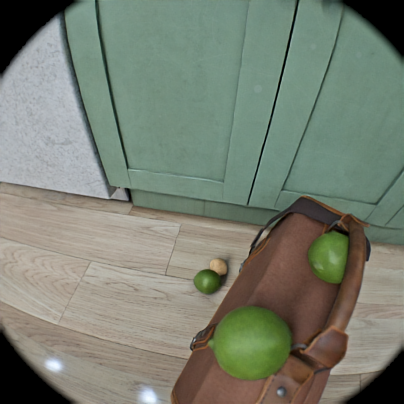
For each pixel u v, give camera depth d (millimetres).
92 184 592
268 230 715
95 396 367
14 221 669
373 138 398
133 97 419
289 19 284
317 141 426
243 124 419
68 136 483
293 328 219
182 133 462
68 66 369
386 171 444
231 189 545
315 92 354
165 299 534
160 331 479
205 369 208
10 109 444
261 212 680
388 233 659
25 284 522
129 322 487
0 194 756
